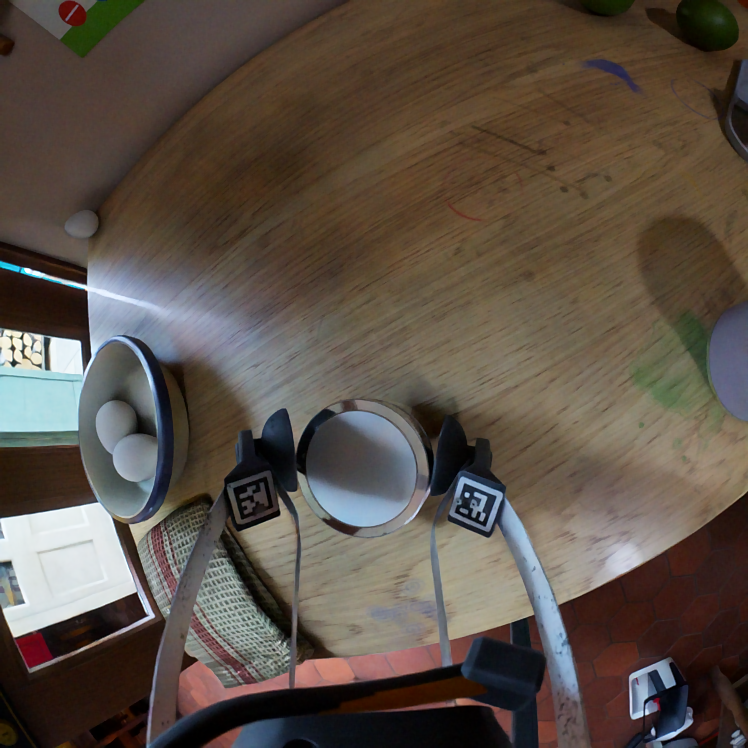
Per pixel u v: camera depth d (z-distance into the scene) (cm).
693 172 14.2
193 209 28.8
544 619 6.8
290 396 22.7
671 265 15.0
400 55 22.7
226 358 25.0
